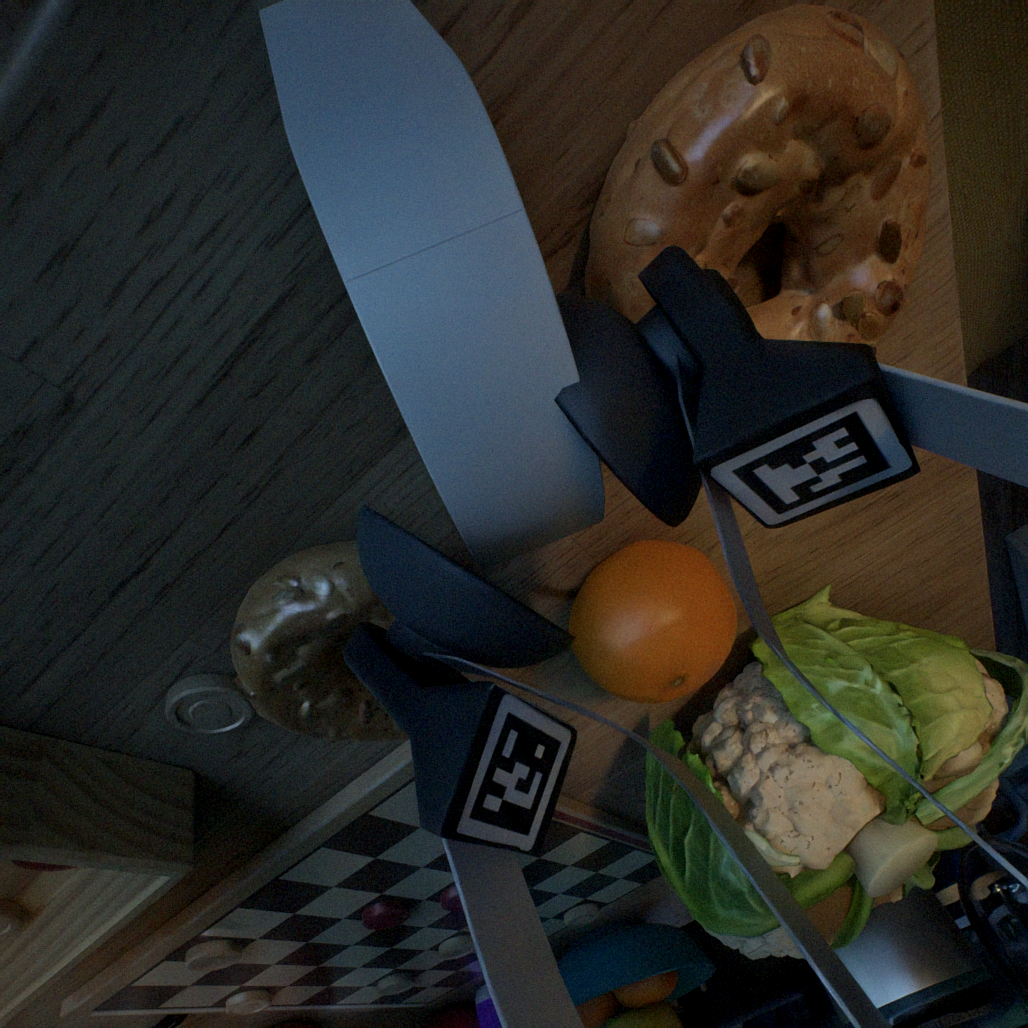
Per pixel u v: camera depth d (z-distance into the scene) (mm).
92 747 239
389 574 95
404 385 80
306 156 76
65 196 127
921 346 215
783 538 269
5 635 195
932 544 304
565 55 133
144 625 207
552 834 396
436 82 77
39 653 203
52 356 146
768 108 127
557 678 296
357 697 229
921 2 145
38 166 123
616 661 223
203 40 117
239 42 119
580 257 163
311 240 143
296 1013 545
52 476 165
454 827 79
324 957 438
